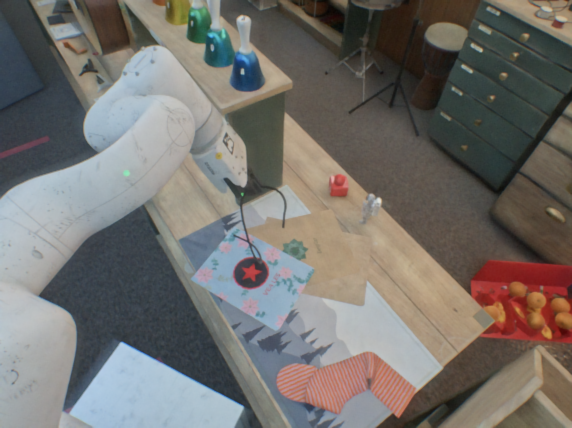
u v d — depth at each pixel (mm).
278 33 3138
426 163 2314
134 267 1812
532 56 1660
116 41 1243
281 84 795
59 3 1947
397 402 739
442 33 2271
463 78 1986
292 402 734
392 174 2247
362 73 2850
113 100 455
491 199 2166
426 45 2310
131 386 901
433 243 1968
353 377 763
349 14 2660
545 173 1646
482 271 1729
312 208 1017
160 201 1009
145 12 947
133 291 1739
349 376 764
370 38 2957
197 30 854
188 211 994
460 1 2317
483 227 2045
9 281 337
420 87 2557
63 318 331
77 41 1763
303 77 2787
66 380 352
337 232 971
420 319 846
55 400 342
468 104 2029
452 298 879
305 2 3073
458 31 2294
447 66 2326
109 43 1235
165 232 1385
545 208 1709
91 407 871
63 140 2294
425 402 1515
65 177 371
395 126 2506
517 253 1955
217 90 773
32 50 2838
